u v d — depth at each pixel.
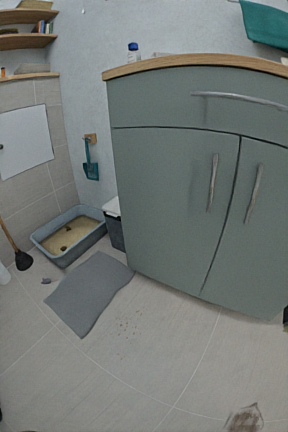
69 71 0.693
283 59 0.160
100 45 0.512
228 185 0.328
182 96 0.279
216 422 0.181
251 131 0.239
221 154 0.304
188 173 0.373
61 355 0.466
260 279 0.379
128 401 0.321
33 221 0.987
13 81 0.525
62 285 0.752
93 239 1.010
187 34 0.327
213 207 0.378
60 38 0.545
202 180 0.361
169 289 0.733
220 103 0.245
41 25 0.402
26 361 0.406
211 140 0.300
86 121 0.848
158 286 0.754
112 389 0.363
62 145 1.011
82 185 1.182
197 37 0.319
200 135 0.308
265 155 0.245
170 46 0.398
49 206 1.072
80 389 0.351
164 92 0.294
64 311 0.631
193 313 0.612
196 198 0.394
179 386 0.357
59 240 1.020
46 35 0.471
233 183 0.320
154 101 0.319
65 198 1.176
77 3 0.303
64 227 1.142
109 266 0.855
